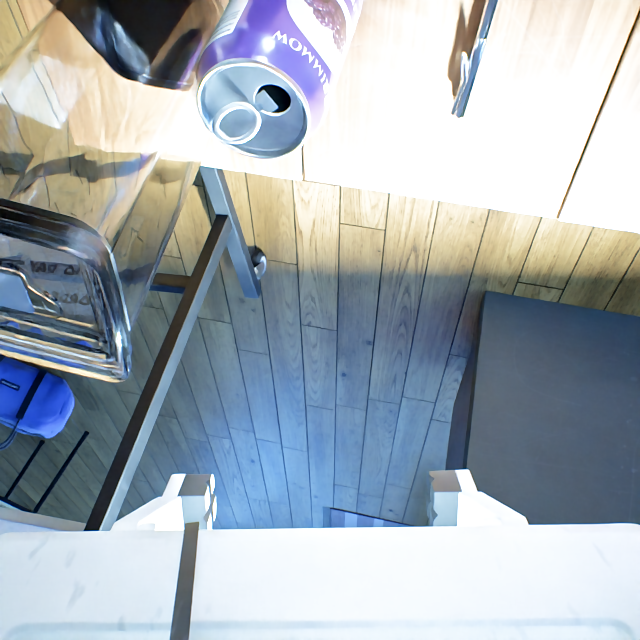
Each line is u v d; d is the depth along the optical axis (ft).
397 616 0.523
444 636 0.514
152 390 4.176
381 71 1.396
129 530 0.679
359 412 8.015
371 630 0.521
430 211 5.094
